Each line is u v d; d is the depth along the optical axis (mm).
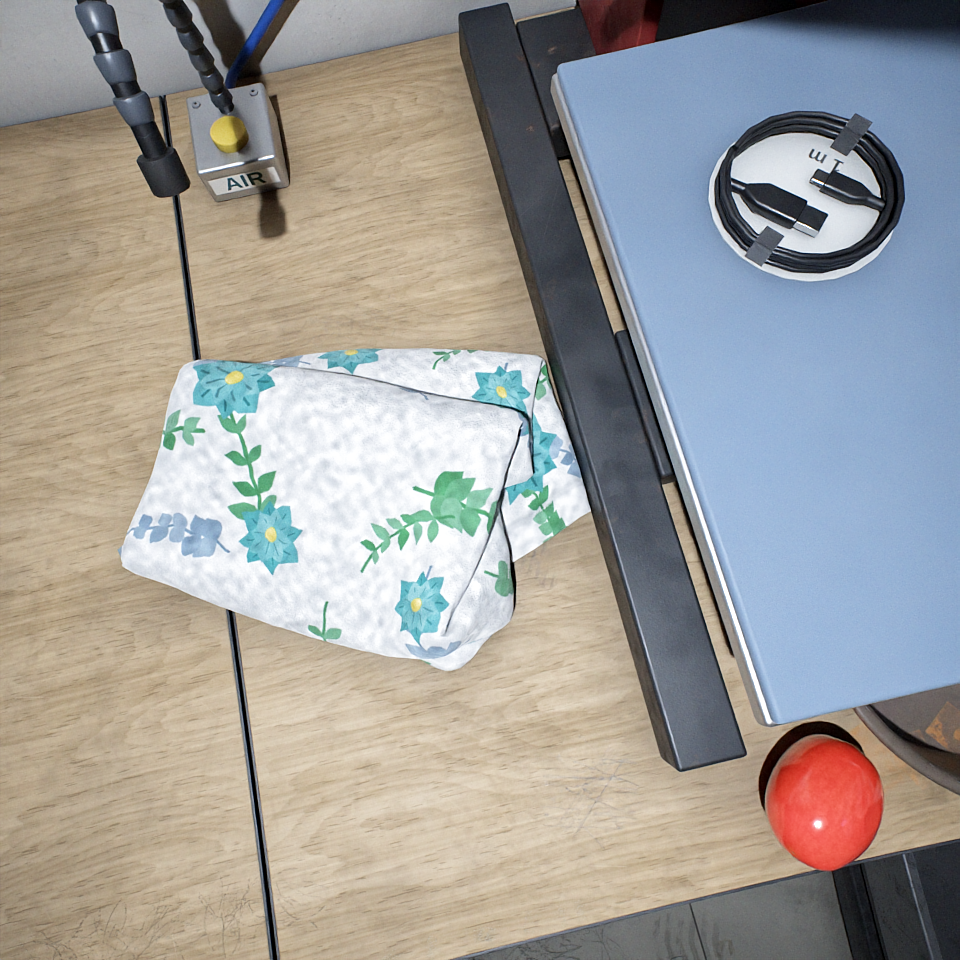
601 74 353
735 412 301
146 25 473
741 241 318
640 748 386
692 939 1128
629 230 327
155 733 399
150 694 405
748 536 286
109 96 519
